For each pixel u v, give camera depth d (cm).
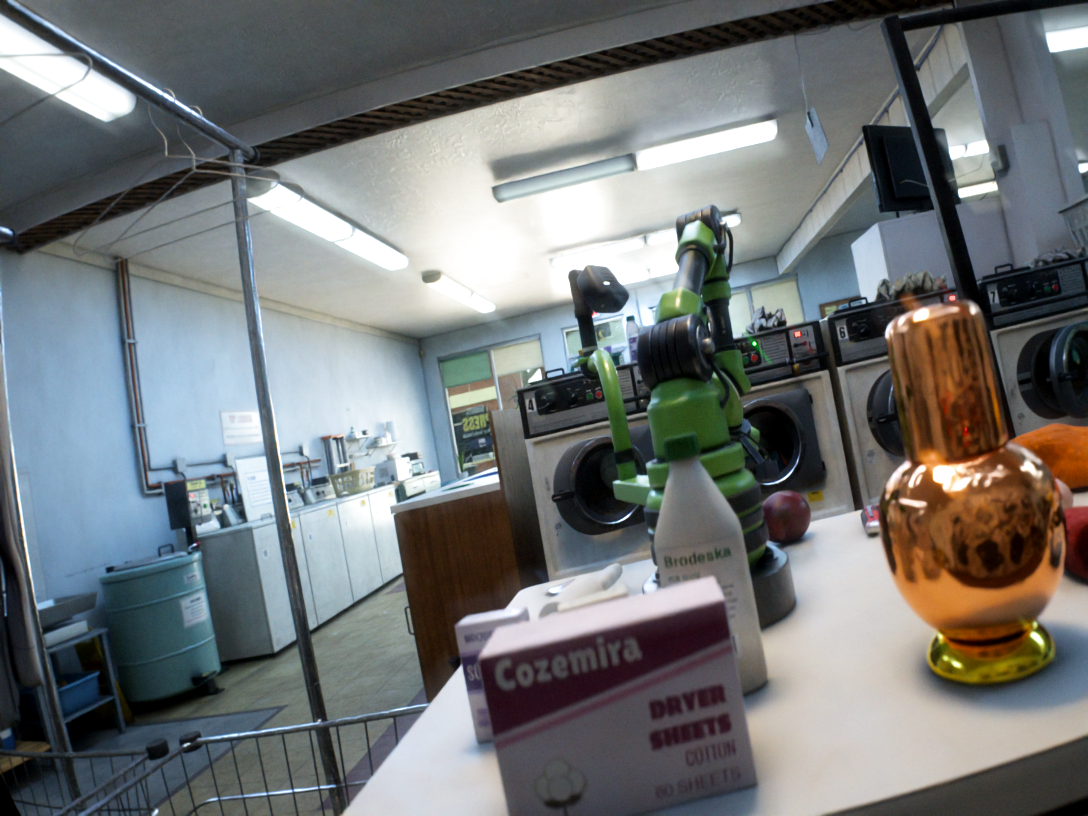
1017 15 343.2
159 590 379.5
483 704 55.3
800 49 425.8
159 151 344.1
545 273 877.1
